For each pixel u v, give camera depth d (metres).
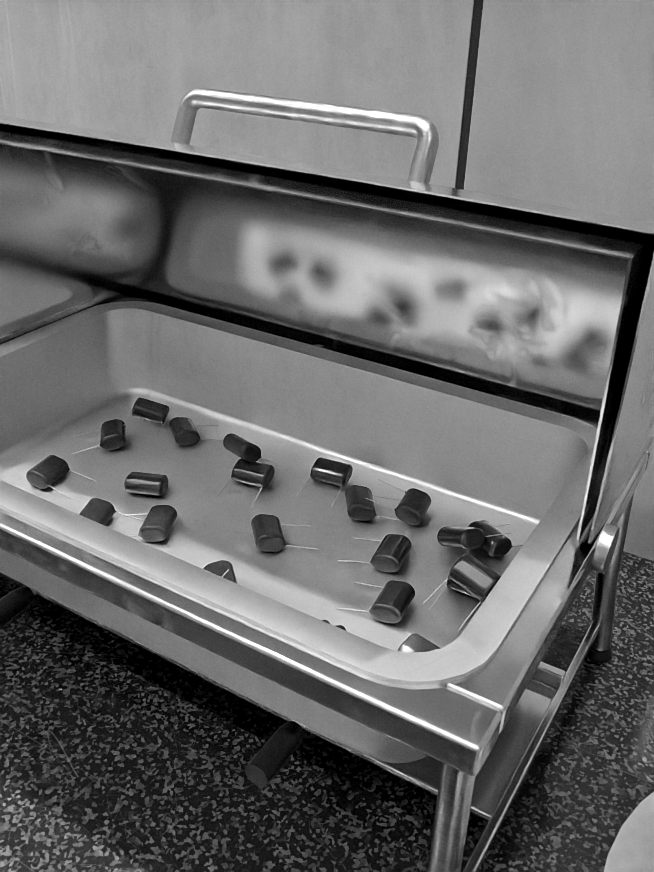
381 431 0.825
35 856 0.633
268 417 0.893
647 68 0.784
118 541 0.567
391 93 0.923
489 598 0.529
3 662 0.805
